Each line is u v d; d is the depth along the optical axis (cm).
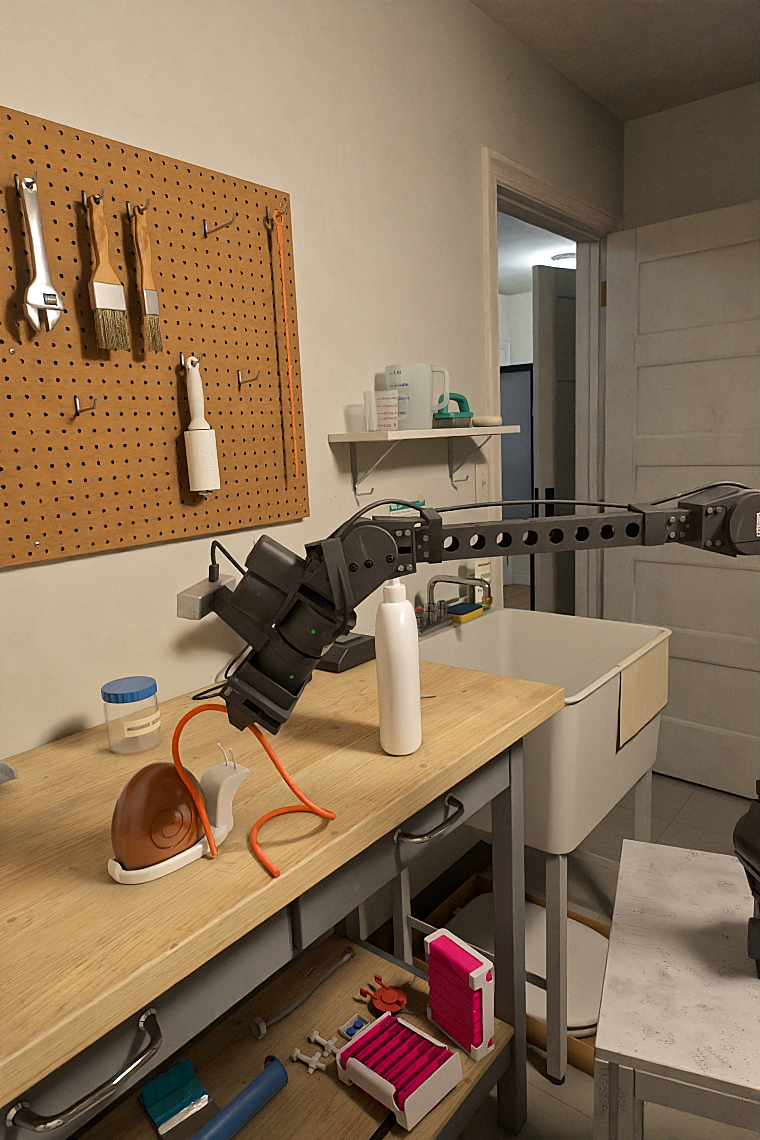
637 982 85.9
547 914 147.4
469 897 214.4
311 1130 119.3
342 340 161.8
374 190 166.2
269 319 142.1
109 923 71.0
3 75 103.6
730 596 257.0
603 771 151.4
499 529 73.1
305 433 155.2
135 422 121.4
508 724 114.5
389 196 170.4
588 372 281.9
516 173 211.3
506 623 204.3
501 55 202.5
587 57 220.7
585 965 178.6
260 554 69.4
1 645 109.5
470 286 199.5
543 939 188.3
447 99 184.9
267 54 139.6
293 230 148.2
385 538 69.1
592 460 285.7
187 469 130.1
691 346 251.4
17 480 107.2
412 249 178.6
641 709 162.9
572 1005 166.6
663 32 208.6
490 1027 131.9
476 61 193.4
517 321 608.6
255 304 139.1
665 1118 144.9
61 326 110.5
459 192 192.1
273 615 70.7
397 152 171.4
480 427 177.2
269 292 141.5
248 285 137.4
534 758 140.6
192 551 135.1
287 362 146.6
